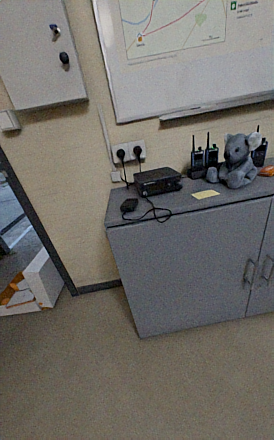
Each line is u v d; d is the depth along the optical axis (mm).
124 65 679
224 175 672
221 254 660
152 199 675
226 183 691
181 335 921
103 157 847
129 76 697
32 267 1071
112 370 835
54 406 755
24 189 882
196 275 703
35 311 1223
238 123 834
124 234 571
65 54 580
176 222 569
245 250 663
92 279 1235
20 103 656
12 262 1840
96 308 1159
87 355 913
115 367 844
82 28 627
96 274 1215
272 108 818
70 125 768
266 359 773
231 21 649
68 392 790
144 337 938
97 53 663
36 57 599
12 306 1160
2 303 1267
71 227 1015
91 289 1274
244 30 665
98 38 644
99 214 993
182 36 655
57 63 612
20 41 577
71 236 1045
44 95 651
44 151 808
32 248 2034
